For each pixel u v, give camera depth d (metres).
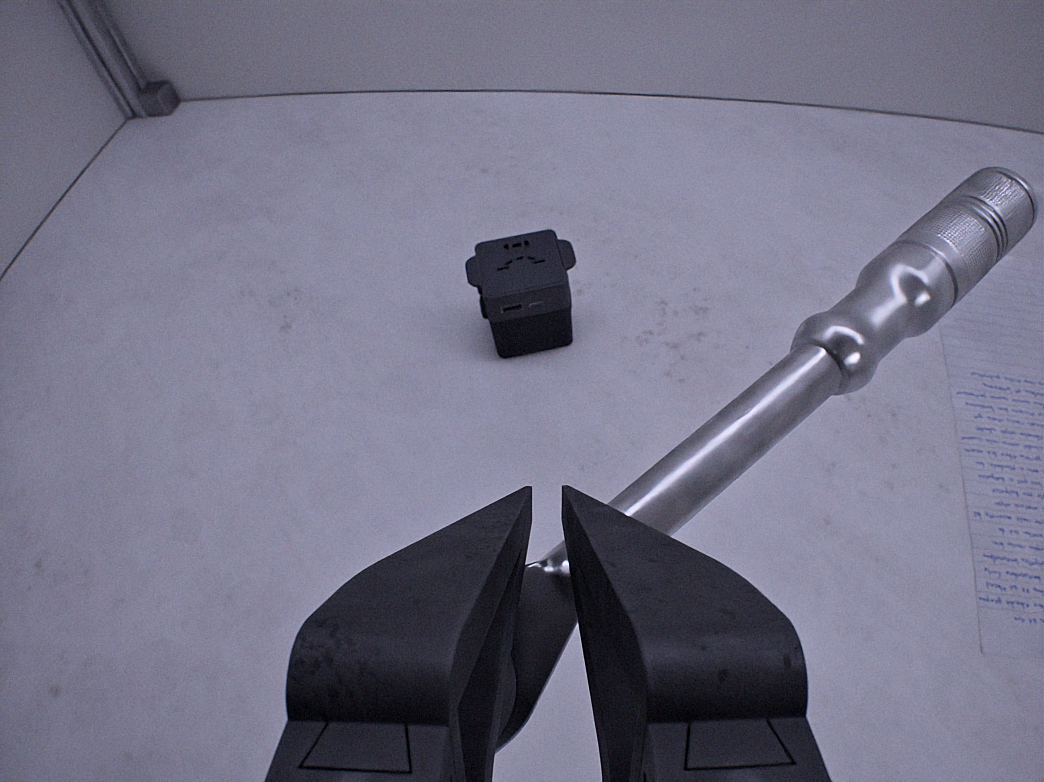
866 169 0.481
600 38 0.511
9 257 0.501
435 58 0.549
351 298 0.442
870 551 0.322
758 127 0.516
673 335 0.406
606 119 0.534
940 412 0.363
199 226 0.501
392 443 0.377
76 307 0.464
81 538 0.356
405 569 0.089
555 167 0.503
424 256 0.460
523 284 0.354
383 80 0.575
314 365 0.413
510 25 0.512
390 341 0.419
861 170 0.481
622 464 0.359
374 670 0.068
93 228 0.516
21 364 0.437
